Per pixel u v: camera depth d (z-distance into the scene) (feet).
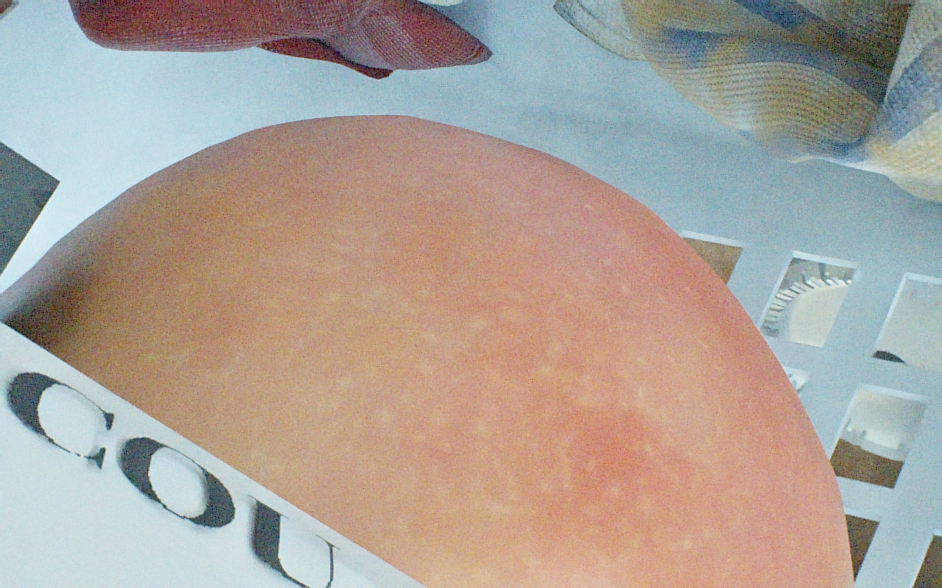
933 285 2.002
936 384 1.811
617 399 0.454
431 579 0.421
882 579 1.723
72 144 2.125
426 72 2.212
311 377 0.434
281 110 2.210
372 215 0.470
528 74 2.134
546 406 0.444
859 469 2.377
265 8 1.878
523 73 2.137
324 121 0.518
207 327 0.444
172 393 0.435
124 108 2.153
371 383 0.434
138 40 1.846
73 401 0.304
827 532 0.498
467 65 2.171
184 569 0.283
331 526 0.420
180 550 0.287
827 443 1.816
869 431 2.220
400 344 0.441
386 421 0.431
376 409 0.432
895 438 2.210
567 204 0.499
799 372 1.872
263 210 0.469
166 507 0.293
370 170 0.487
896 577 1.720
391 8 1.989
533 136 2.137
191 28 1.851
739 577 0.461
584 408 0.448
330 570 0.307
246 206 0.471
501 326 0.451
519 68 2.134
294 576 0.301
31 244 2.103
